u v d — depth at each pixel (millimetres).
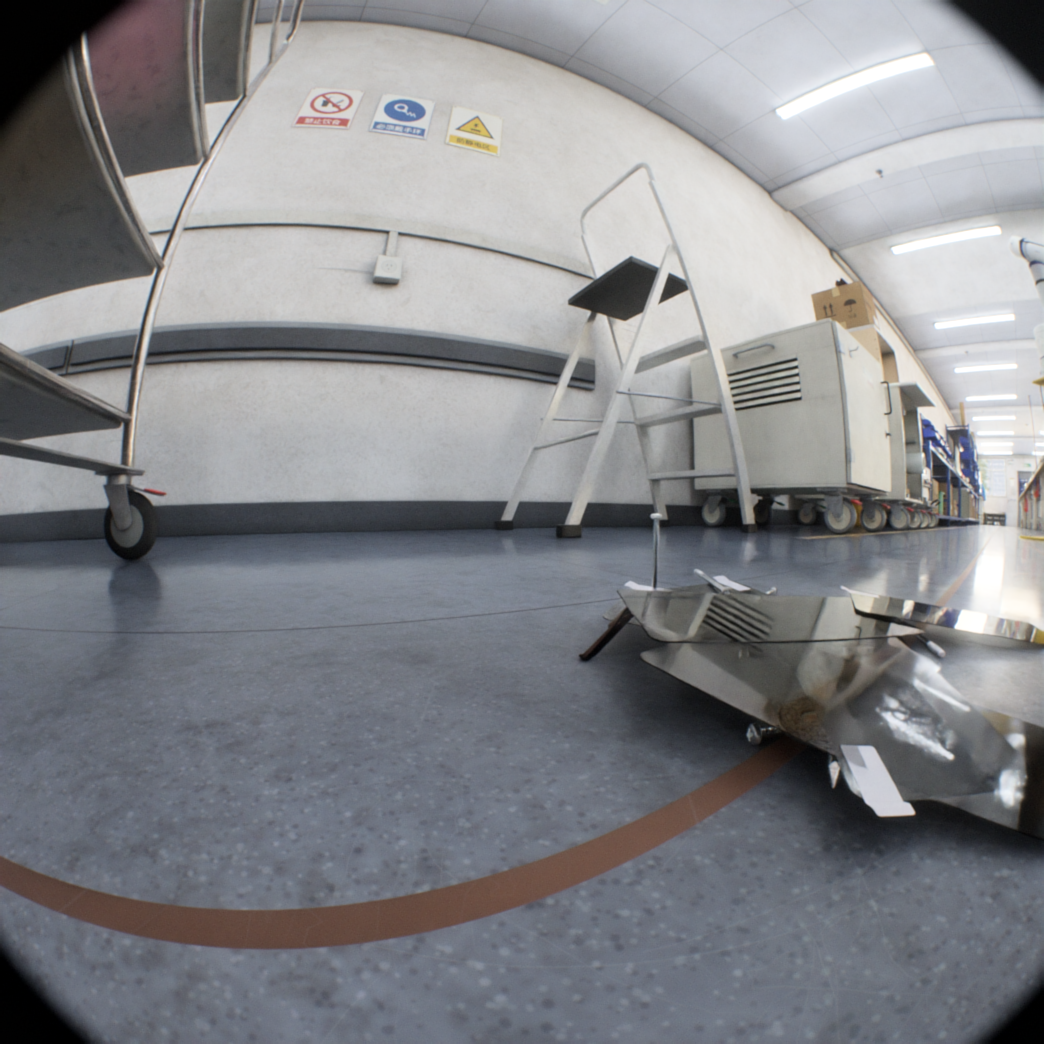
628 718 121
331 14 669
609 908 50
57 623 135
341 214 1026
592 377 1494
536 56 1250
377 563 479
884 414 1318
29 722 52
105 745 64
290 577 360
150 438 852
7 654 77
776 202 2273
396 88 1007
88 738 63
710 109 1526
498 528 1280
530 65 1262
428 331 1216
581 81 1412
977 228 1411
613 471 1597
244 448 1004
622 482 1621
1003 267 1616
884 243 2317
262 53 641
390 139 1056
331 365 1102
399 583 352
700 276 1812
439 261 1220
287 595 282
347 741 101
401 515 1234
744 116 1506
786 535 1120
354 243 1078
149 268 366
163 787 60
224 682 124
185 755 75
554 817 76
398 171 1099
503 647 192
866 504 1412
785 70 986
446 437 1290
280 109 811
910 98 678
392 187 1101
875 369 1281
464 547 699
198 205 781
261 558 495
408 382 1219
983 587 253
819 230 2513
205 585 295
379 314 1152
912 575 350
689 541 863
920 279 2587
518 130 1289
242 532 1012
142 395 821
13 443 141
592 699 136
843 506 1194
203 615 206
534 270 1386
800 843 57
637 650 186
